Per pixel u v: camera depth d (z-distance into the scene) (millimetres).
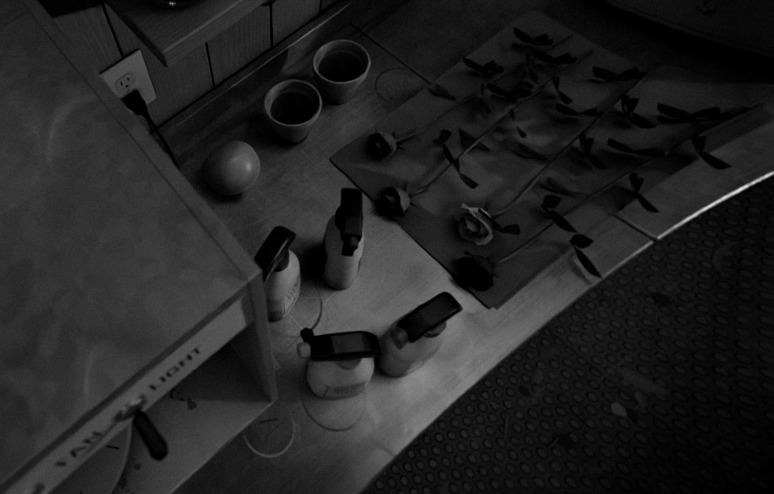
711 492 1448
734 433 1493
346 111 1034
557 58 979
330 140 1008
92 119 405
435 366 802
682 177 893
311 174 979
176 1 565
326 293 873
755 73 962
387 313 846
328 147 1001
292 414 797
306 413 795
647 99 959
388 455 758
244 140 1034
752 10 935
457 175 937
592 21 1052
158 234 351
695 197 877
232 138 1041
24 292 345
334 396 762
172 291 331
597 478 1458
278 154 1009
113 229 358
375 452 762
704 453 1477
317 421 788
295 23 1055
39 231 365
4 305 343
